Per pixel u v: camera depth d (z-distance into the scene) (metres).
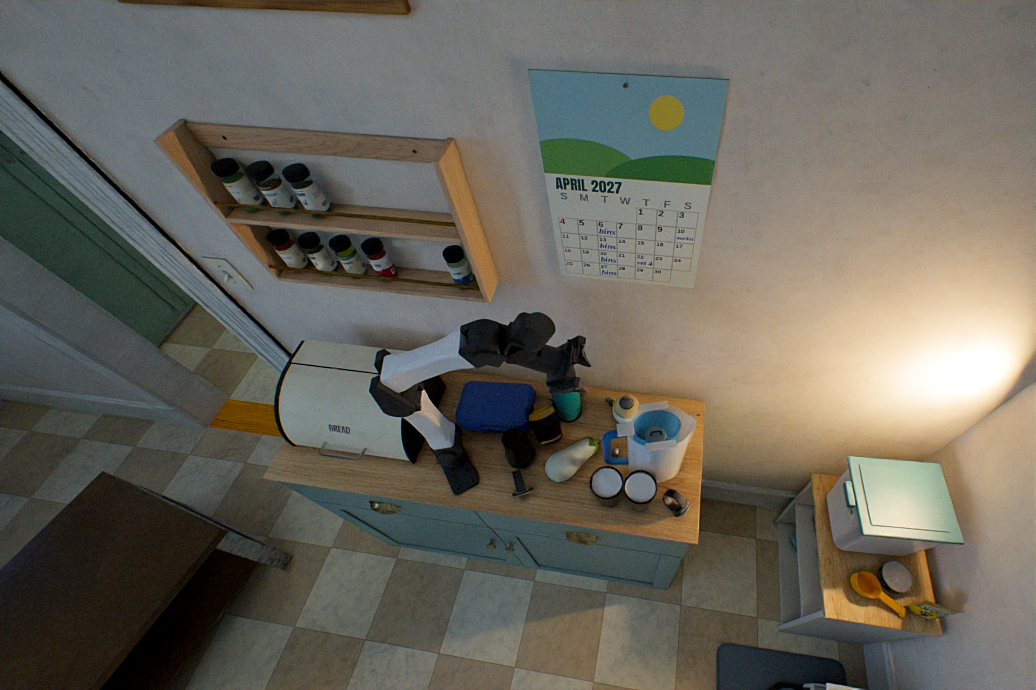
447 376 1.466
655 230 0.927
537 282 1.113
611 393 1.420
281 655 1.809
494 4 0.651
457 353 0.867
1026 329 1.002
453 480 1.265
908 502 1.290
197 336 2.704
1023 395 1.164
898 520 1.263
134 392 2.094
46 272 1.695
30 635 1.474
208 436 2.343
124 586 1.549
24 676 1.412
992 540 1.212
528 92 0.745
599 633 1.829
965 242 0.849
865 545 1.371
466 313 1.259
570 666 1.770
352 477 1.286
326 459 1.318
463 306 1.235
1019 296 0.932
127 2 0.708
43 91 0.880
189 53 0.776
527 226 0.974
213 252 1.206
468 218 0.920
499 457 1.311
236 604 1.912
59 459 2.288
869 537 1.288
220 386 2.508
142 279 2.525
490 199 0.931
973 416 1.299
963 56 0.619
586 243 0.982
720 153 0.780
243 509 2.132
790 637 1.809
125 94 0.859
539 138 0.802
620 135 0.775
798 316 1.075
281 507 2.134
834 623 1.471
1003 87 0.641
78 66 0.826
